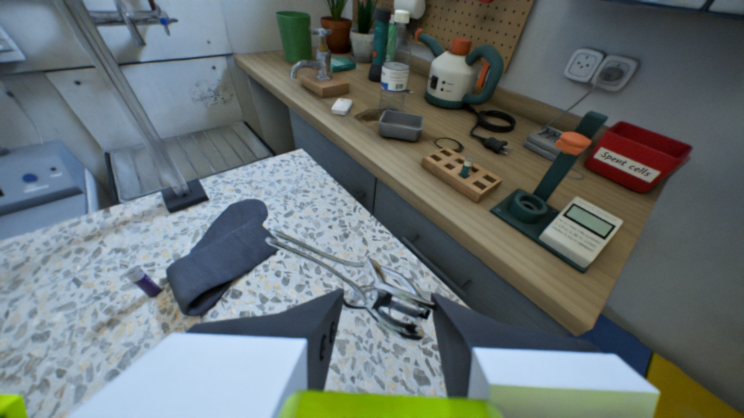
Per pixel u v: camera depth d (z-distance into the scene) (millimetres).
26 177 666
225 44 895
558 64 630
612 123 598
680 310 643
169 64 835
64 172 704
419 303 102
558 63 629
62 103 743
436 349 307
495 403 58
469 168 439
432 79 690
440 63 670
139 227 397
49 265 341
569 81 627
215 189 473
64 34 667
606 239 349
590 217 369
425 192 446
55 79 703
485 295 429
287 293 341
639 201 481
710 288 584
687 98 499
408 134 551
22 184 664
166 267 353
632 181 496
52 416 237
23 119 714
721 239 540
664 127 538
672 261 616
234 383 55
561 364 63
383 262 389
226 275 333
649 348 685
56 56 678
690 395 612
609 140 497
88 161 851
